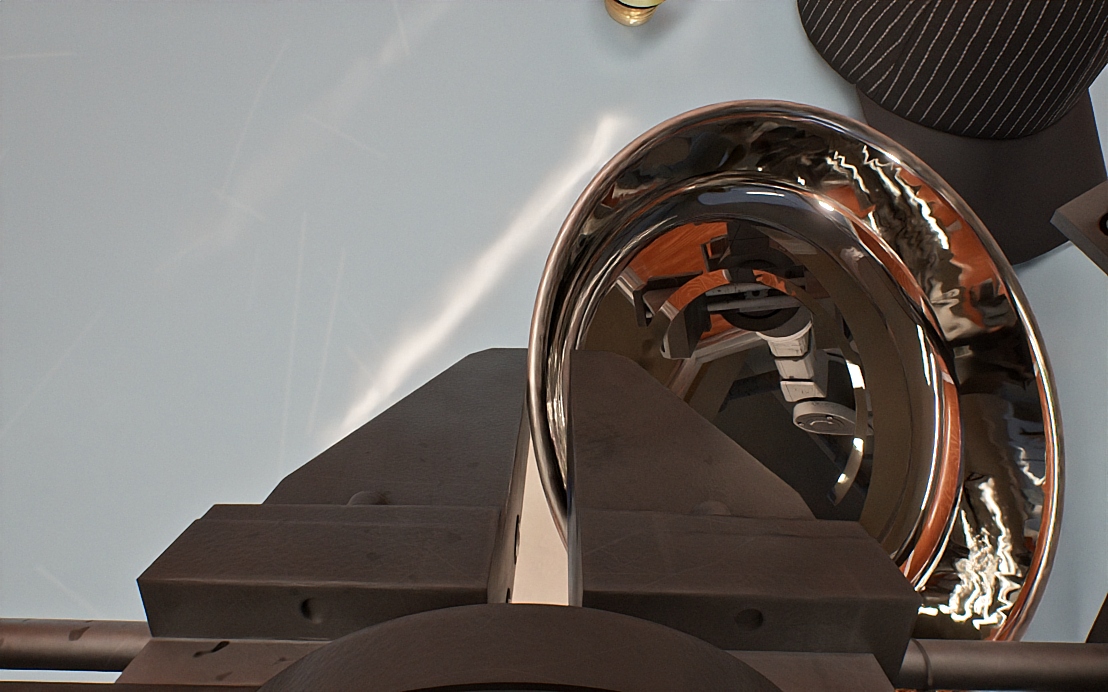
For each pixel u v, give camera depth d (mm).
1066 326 337
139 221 308
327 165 319
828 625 55
